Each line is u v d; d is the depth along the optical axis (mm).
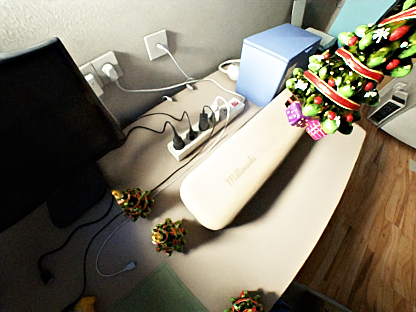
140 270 331
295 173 457
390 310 739
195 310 287
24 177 261
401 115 1225
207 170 357
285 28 532
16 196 269
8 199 261
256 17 700
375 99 102
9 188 250
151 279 320
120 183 448
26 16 233
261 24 766
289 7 826
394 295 769
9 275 310
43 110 226
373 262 848
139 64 477
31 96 200
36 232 360
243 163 365
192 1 442
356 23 805
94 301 281
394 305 749
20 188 266
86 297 274
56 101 236
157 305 290
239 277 323
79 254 340
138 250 355
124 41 394
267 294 300
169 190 437
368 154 1304
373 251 881
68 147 308
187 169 470
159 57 511
